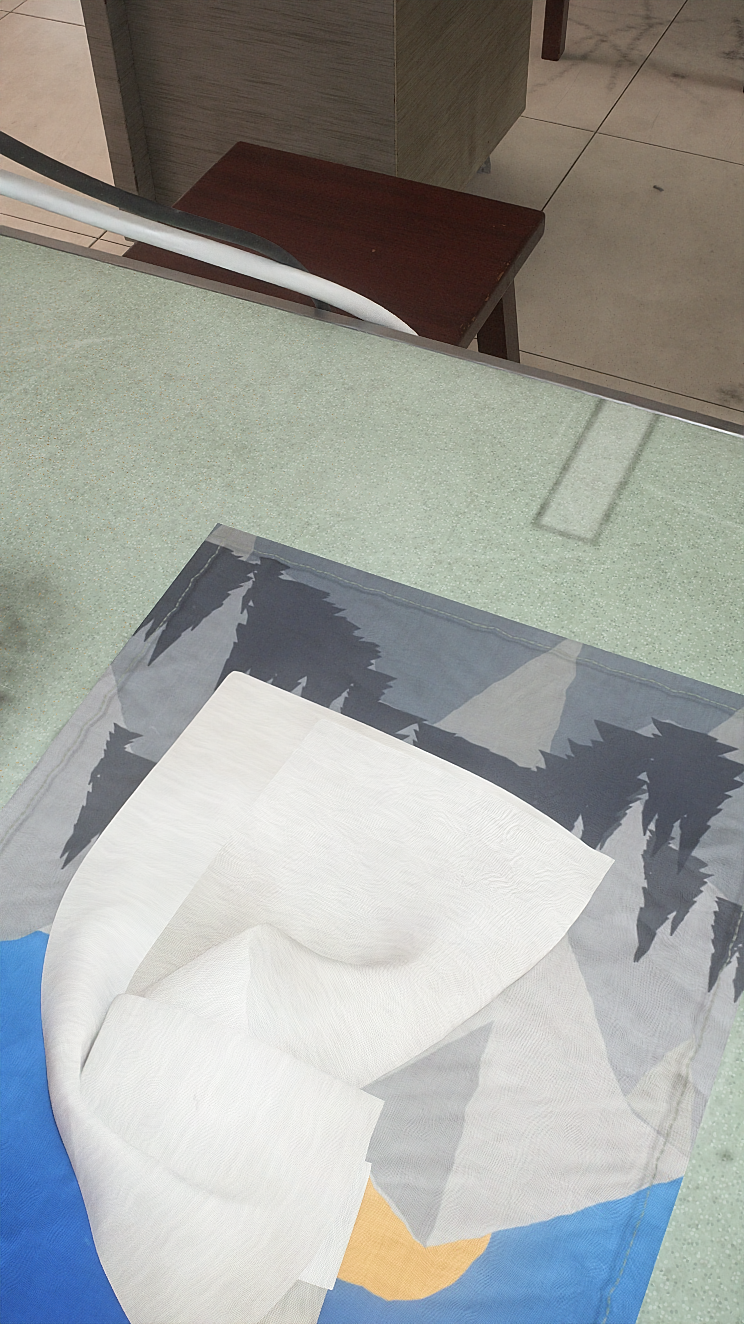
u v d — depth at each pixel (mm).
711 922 427
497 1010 410
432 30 1606
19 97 2291
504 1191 375
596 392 596
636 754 470
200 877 440
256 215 1245
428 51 1616
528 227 1222
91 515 555
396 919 422
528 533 542
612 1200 372
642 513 548
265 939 398
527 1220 369
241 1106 376
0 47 2416
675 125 2178
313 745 473
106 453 579
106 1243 362
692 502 551
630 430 581
